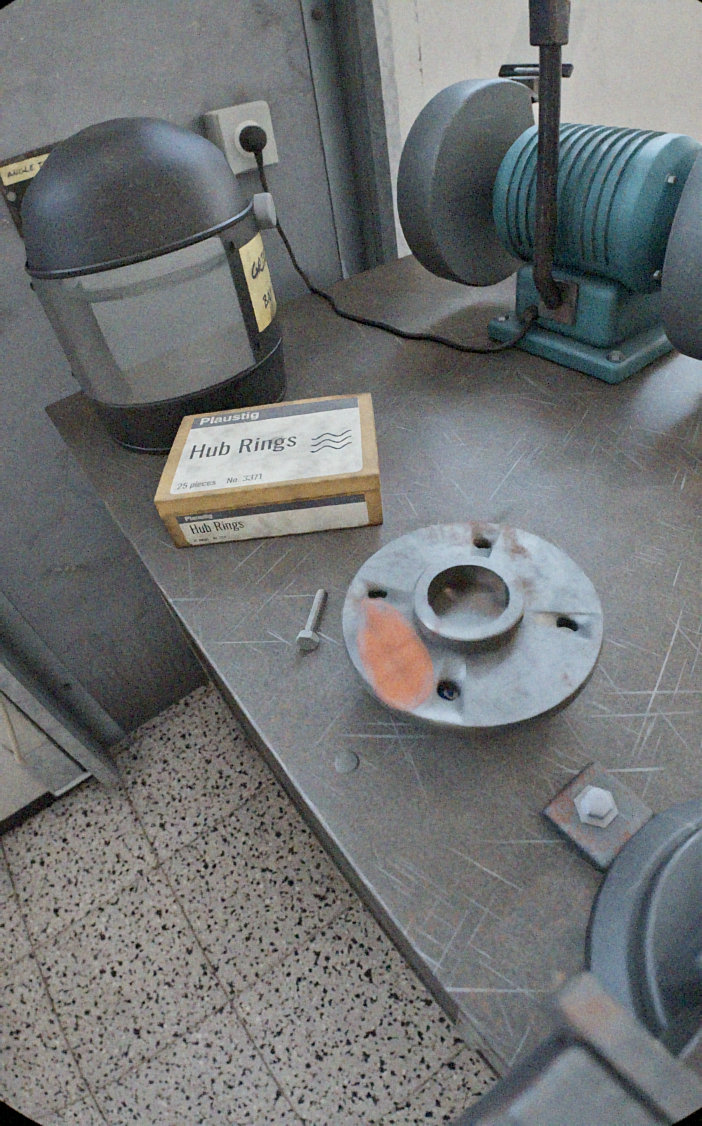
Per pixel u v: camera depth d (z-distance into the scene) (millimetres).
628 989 191
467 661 267
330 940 951
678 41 1115
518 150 487
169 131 413
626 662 316
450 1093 761
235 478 411
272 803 1147
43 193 394
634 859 228
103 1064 830
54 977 941
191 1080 809
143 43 645
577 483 430
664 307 408
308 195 904
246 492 400
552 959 220
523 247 537
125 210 393
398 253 950
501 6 839
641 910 206
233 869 1061
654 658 315
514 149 490
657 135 420
